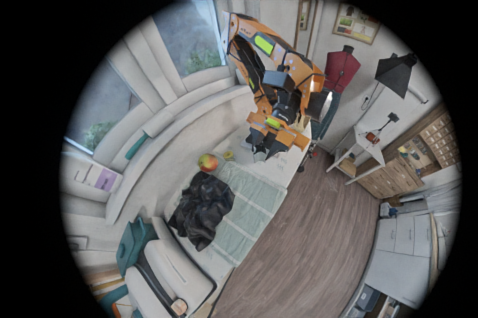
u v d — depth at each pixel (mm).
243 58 110
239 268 821
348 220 969
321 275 714
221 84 270
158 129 157
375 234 790
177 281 109
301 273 761
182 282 116
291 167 307
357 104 583
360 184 1172
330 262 771
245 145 343
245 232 227
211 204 233
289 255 872
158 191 242
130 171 120
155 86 99
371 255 656
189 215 206
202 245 199
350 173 1010
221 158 333
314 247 884
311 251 867
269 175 297
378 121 510
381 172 710
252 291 689
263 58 233
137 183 157
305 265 800
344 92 584
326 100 104
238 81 317
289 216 1064
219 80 250
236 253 202
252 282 744
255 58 122
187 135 256
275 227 1019
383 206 865
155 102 139
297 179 1262
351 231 898
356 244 806
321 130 947
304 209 1088
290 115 157
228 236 223
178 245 216
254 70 137
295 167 307
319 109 119
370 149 608
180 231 211
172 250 179
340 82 393
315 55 407
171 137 192
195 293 111
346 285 571
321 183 1224
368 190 1101
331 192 1159
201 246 196
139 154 145
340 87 436
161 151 199
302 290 656
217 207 232
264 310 557
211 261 193
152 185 211
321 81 102
